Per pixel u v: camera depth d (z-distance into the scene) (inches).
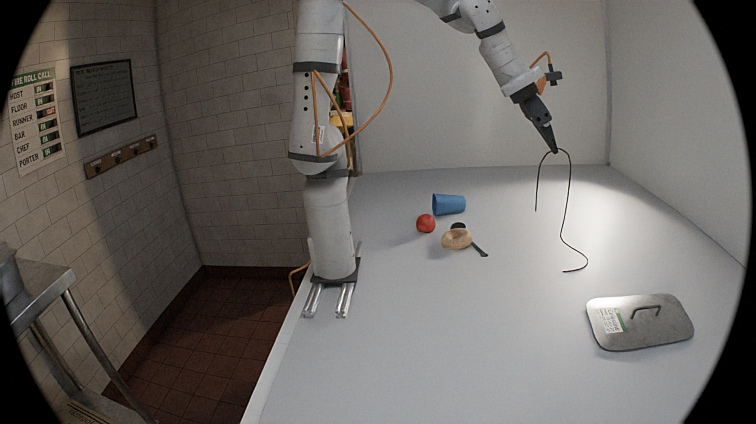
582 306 23.02
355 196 51.30
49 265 24.37
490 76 53.46
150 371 53.24
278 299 77.78
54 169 37.93
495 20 21.32
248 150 73.40
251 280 86.11
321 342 23.62
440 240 35.28
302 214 78.20
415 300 27.40
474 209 42.98
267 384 19.89
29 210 31.95
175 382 51.52
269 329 67.65
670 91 32.57
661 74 33.82
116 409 33.05
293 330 25.17
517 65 22.22
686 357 14.19
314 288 28.89
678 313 17.90
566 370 17.68
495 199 45.35
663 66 32.77
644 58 37.24
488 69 53.04
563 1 45.96
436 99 56.06
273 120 70.41
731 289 17.46
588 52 48.92
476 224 39.01
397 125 58.44
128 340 52.98
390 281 30.33
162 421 41.99
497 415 15.89
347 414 17.41
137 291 59.02
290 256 82.84
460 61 53.10
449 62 53.38
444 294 27.68
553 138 23.80
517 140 57.13
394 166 61.27
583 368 17.37
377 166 61.56
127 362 50.80
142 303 60.01
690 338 15.50
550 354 19.37
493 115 55.99
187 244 80.68
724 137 22.39
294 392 19.15
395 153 60.35
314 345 23.34
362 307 27.21
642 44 36.64
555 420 14.40
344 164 28.14
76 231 43.26
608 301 22.19
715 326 15.02
